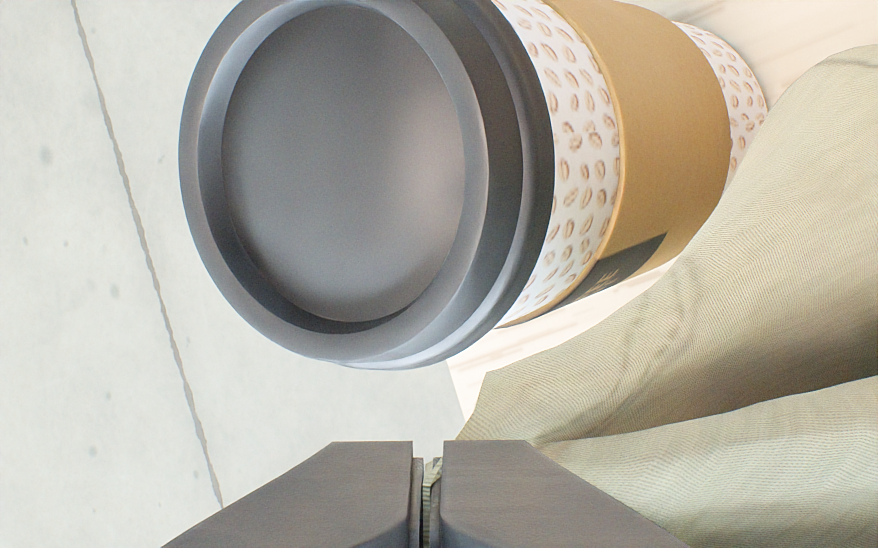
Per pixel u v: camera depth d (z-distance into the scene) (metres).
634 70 0.332
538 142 0.297
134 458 1.834
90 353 1.853
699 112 0.349
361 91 0.304
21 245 1.893
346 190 0.306
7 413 1.927
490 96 0.293
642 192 0.330
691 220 0.355
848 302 0.277
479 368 0.430
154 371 1.808
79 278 1.852
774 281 0.261
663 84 0.339
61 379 1.879
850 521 0.263
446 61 0.293
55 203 1.861
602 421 0.238
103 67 1.808
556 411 0.228
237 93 0.321
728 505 0.243
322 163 0.308
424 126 0.299
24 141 1.876
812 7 0.377
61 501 1.895
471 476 0.200
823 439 0.248
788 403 0.251
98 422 1.856
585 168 0.312
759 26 0.384
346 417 1.685
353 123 0.304
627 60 0.331
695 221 0.358
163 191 1.780
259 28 0.315
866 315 0.288
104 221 1.826
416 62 0.300
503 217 0.295
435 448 1.634
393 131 0.301
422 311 0.300
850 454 0.250
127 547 1.850
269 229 0.317
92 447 1.864
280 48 0.314
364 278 0.308
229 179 0.323
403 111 0.300
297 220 0.312
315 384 1.701
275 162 0.314
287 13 0.313
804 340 0.279
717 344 0.254
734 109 0.367
